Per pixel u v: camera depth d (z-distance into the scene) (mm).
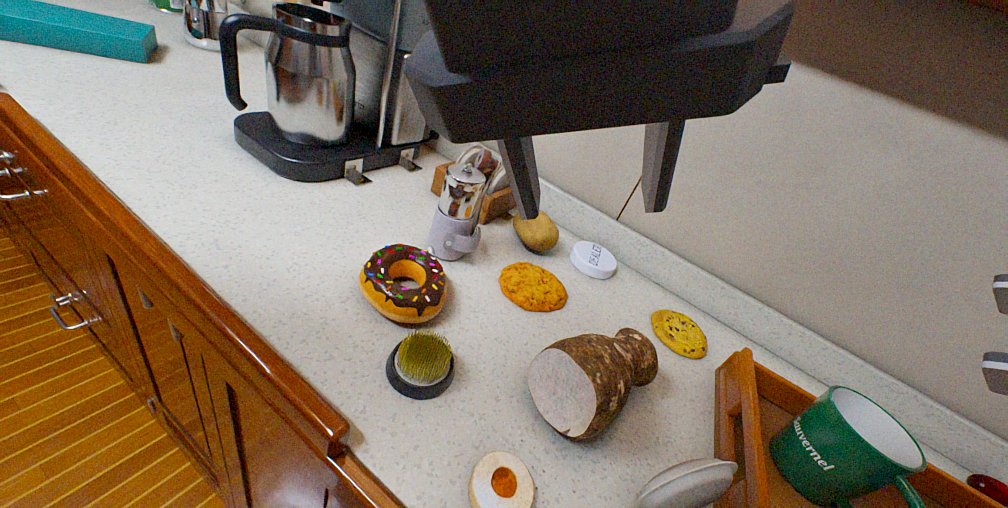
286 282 386
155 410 865
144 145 488
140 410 1001
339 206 518
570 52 105
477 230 493
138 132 506
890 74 418
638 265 631
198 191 452
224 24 442
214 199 450
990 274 433
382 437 296
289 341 336
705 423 416
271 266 397
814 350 540
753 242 545
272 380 273
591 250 605
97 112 512
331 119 542
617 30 100
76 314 985
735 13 103
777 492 364
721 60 100
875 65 421
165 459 937
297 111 517
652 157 148
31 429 901
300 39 475
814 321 541
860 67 428
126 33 650
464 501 279
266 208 467
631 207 619
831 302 522
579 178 647
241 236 417
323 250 440
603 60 104
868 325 509
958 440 490
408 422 312
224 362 310
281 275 391
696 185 557
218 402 538
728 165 528
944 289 457
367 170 614
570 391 322
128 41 640
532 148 173
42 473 848
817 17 431
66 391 982
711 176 543
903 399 505
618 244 636
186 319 324
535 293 483
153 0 899
